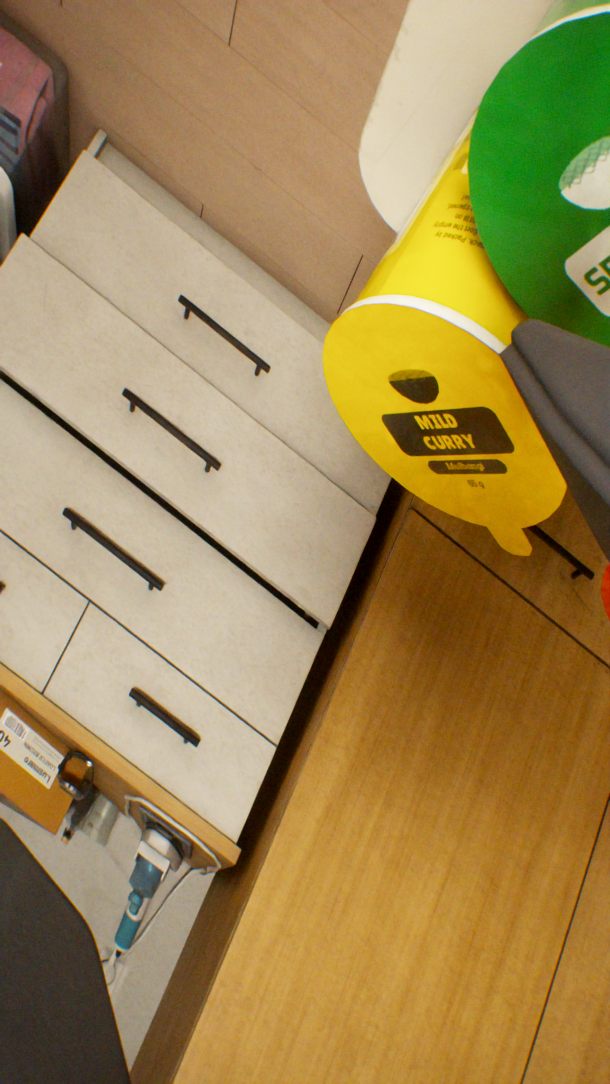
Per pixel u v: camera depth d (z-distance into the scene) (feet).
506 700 5.444
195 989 5.174
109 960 6.340
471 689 5.406
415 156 1.398
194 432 5.725
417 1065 4.881
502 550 5.648
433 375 1.099
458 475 1.221
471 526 5.633
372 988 4.911
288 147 5.412
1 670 5.252
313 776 5.077
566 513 5.809
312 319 6.385
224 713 5.532
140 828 6.675
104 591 5.517
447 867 5.146
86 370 5.645
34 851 6.475
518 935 5.160
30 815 5.447
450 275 1.058
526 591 5.627
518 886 5.220
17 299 5.638
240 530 5.660
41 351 5.604
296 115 5.200
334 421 6.113
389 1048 4.866
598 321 0.901
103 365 5.678
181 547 5.686
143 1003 6.433
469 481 1.217
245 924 4.827
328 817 5.049
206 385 5.811
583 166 0.787
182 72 5.443
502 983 5.081
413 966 4.986
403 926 5.019
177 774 5.392
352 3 4.485
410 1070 4.867
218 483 5.691
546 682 5.529
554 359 0.177
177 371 5.784
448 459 1.207
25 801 5.429
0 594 5.372
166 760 5.394
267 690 5.623
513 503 1.198
